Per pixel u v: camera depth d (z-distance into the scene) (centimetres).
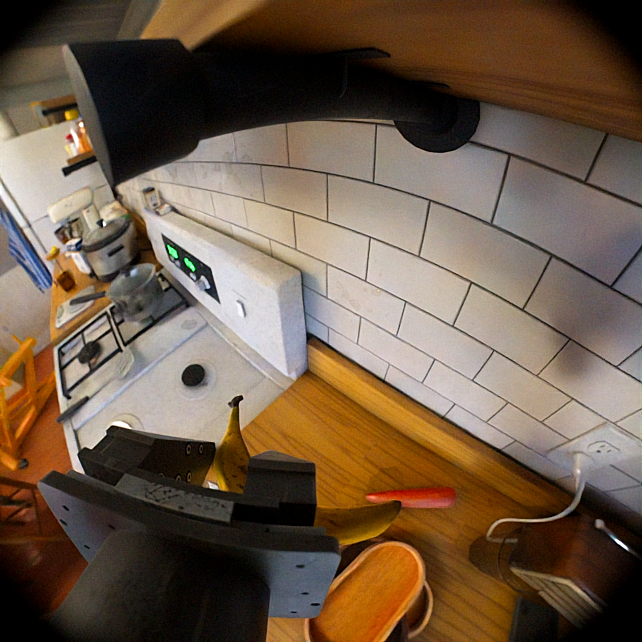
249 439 44.3
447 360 30.6
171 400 53.3
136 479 5.9
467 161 16.3
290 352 47.5
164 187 63.9
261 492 7.1
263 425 46.4
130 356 57.1
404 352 35.9
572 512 21.6
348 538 12.3
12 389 130.6
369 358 42.7
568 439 20.8
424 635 18.4
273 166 31.8
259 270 39.3
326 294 40.9
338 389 51.4
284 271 38.8
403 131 17.9
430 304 28.1
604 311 13.2
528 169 13.1
